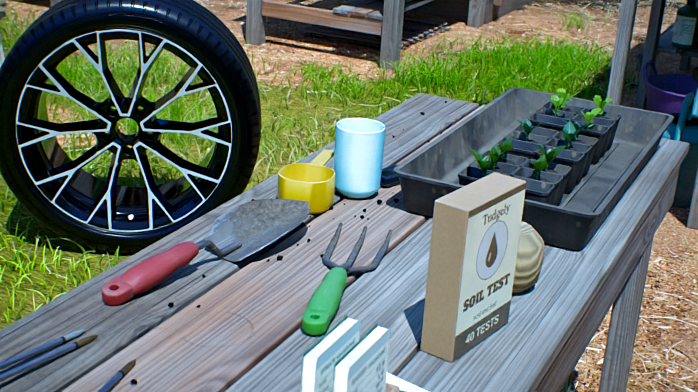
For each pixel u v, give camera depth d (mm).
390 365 1091
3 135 2596
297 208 1390
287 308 1194
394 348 1125
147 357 1076
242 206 1359
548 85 4515
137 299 1192
